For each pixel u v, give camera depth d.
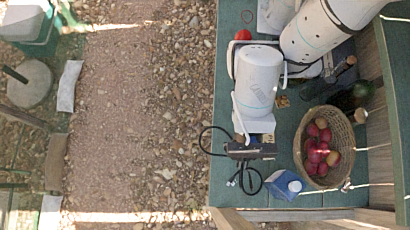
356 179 0.810
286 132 0.839
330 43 0.440
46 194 1.529
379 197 0.747
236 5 0.951
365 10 0.350
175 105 1.727
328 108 0.774
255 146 0.613
